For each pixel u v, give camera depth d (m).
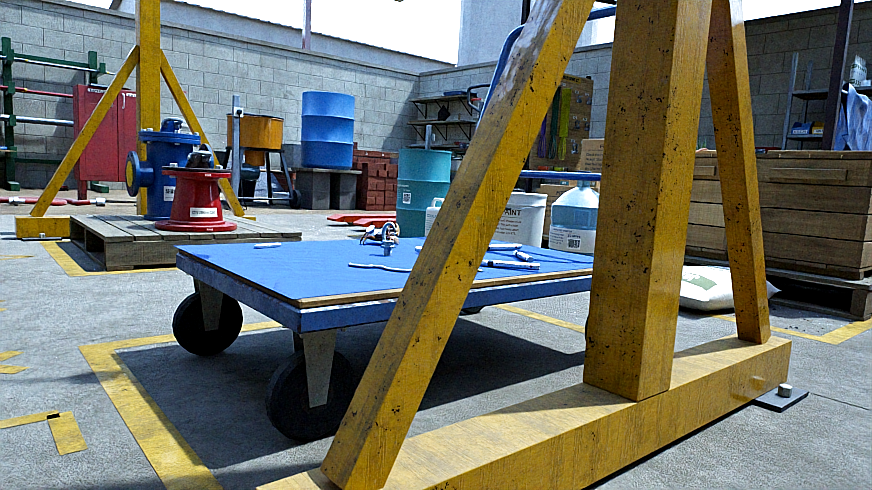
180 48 7.711
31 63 6.544
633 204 0.846
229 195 3.434
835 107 3.740
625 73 0.849
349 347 1.394
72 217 2.723
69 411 0.958
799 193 2.221
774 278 2.713
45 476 0.764
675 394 0.932
